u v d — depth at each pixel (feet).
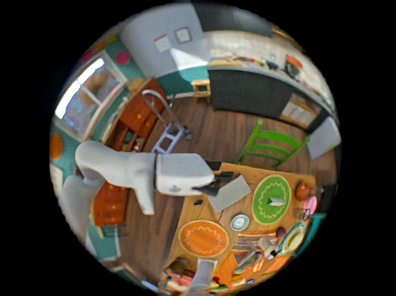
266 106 3.236
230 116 4.727
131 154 0.431
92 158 0.255
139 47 2.215
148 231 3.194
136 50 2.385
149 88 4.580
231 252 0.728
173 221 3.277
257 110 3.789
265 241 0.537
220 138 4.354
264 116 4.094
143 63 3.683
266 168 1.976
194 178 0.437
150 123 5.651
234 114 4.713
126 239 2.950
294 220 0.514
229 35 1.448
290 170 2.587
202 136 4.679
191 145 4.640
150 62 3.696
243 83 2.753
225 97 3.893
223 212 1.147
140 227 3.364
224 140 4.254
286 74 1.403
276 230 0.635
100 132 3.131
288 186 0.896
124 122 3.683
